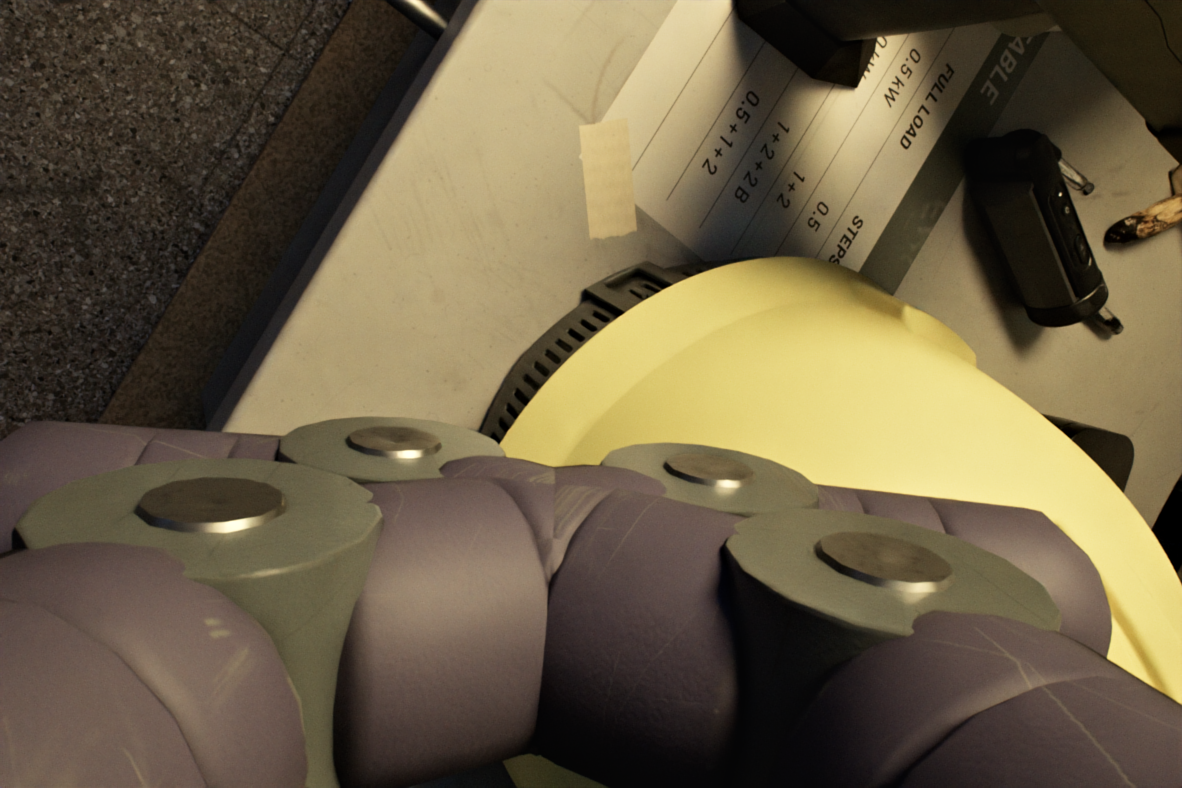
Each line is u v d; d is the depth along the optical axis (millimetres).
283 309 266
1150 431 454
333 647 51
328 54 863
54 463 66
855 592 52
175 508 52
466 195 268
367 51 878
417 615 53
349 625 52
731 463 78
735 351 236
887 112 334
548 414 243
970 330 379
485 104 265
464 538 58
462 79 261
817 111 319
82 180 955
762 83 306
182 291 849
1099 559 197
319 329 257
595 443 234
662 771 55
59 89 930
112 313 995
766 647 51
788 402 216
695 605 55
